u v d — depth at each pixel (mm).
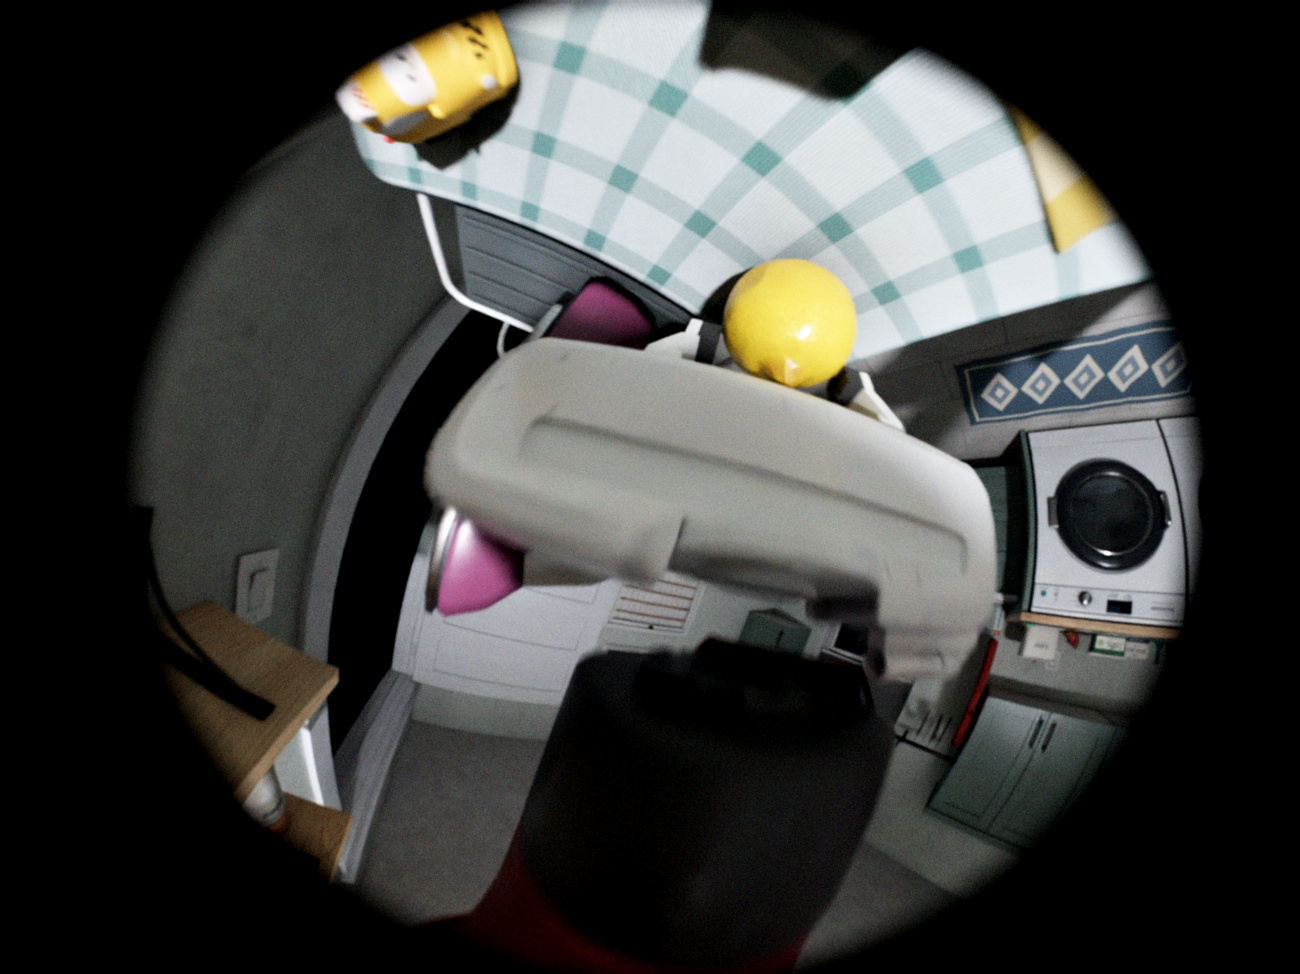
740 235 98
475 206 94
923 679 1169
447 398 3398
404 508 4750
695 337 102
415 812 472
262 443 131
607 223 106
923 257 66
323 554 275
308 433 203
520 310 218
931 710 1001
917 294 85
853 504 66
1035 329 369
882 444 74
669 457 68
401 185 66
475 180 75
